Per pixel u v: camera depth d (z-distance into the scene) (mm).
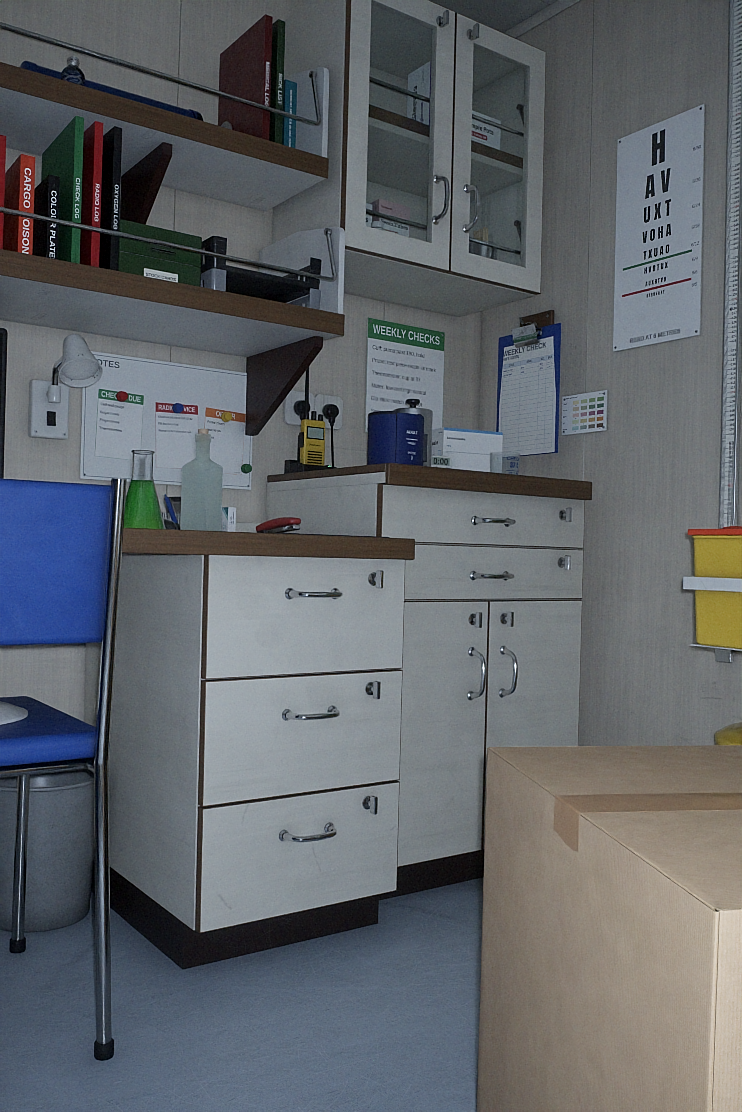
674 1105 640
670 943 653
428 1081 1358
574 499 2321
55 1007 1547
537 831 924
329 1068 1387
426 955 1793
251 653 1703
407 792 2049
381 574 1825
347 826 1825
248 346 2234
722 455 2117
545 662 2275
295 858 1761
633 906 712
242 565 1690
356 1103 1299
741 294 2093
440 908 2037
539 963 907
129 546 1543
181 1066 1381
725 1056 598
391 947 1826
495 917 1050
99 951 1401
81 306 1898
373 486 2022
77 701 2138
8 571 1333
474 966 1750
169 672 1770
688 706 2192
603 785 924
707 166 2176
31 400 2043
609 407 2397
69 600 1387
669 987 653
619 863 739
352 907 1908
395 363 2611
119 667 1970
